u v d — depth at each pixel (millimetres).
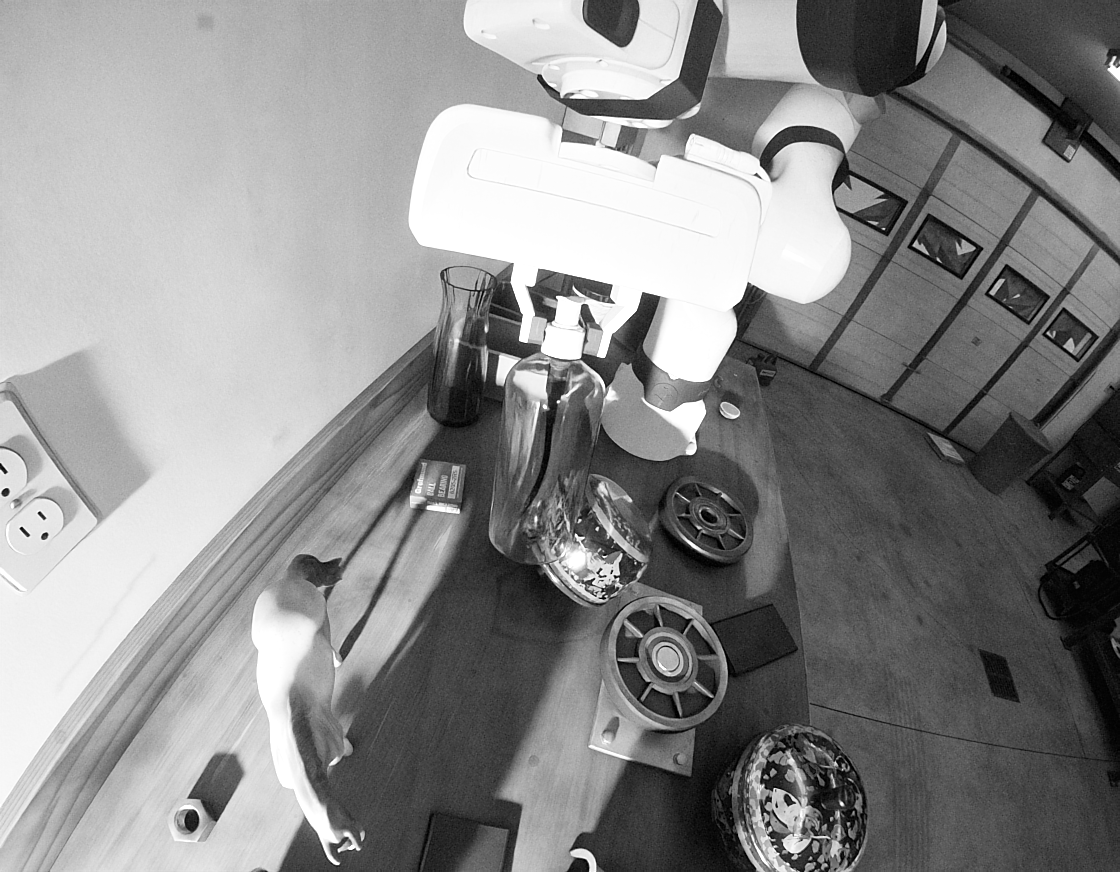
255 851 217
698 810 307
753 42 189
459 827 263
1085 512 2674
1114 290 1974
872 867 887
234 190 226
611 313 257
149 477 239
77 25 96
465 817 274
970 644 1599
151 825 201
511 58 172
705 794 318
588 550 358
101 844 176
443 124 182
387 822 259
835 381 3308
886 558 1905
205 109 181
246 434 325
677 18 146
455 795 284
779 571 525
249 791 245
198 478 285
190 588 279
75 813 176
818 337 3137
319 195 302
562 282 1648
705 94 2404
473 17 144
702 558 498
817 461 2374
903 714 1292
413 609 386
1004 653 1592
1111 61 913
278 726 196
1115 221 1754
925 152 2110
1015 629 1729
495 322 672
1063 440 2840
